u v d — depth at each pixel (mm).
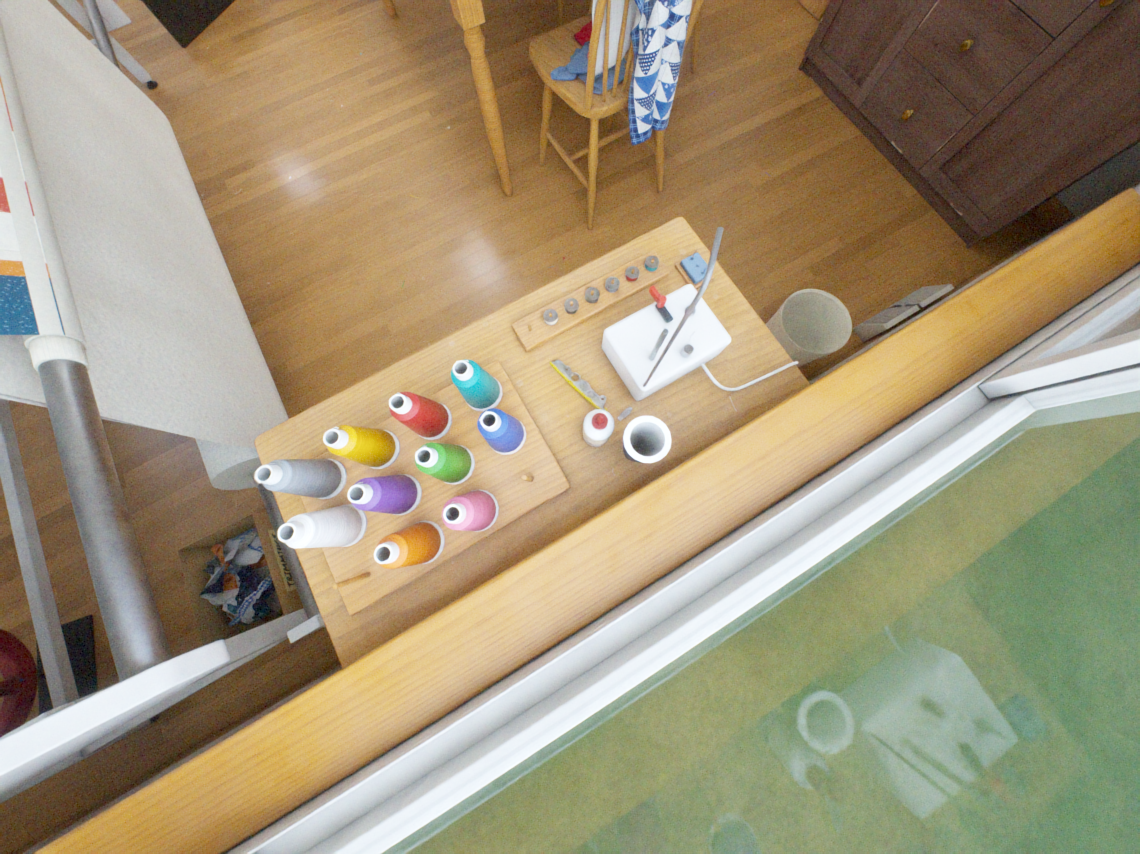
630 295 626
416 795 326
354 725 381
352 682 390
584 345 613
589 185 1368
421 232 1543
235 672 1180
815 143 1643
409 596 528
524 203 1574
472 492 503
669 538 422
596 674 354
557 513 553
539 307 628
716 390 595
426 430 520
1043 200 1262
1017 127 1223
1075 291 491
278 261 1515
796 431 449
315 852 327
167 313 827
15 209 524
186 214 1088
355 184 1599
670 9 876
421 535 476
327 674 1050
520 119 1675
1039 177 1236
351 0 1854
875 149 1636
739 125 1666
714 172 1608
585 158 1626
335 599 527
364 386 598
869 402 457
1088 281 494
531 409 589
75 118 843
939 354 471
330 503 541
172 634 1205
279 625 876
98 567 416
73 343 499
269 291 1485
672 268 644
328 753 375
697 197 1579
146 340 717
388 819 315
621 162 1620
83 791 1105
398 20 1820
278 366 1413
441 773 339
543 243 1530
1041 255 503
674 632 348
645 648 348
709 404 590
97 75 1006
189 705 1159
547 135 1450
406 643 398
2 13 798
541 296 633
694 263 624
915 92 1402
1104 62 1013
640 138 1137
